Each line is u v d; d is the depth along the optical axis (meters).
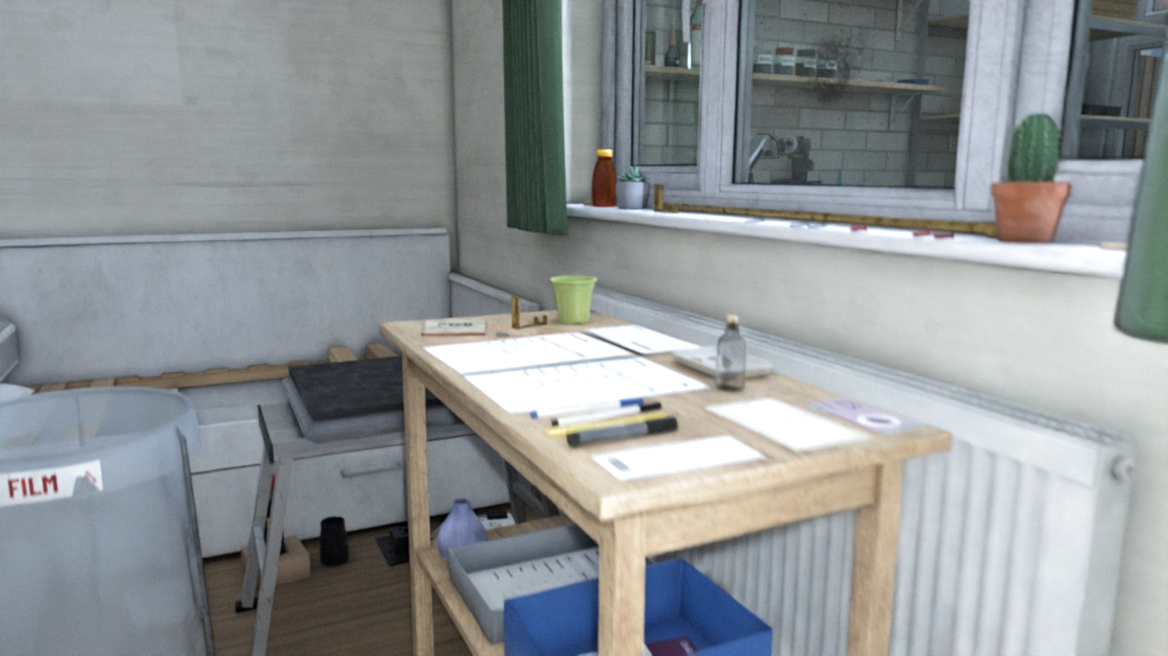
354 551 2.230
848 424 0.958
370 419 1.616
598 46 2.242
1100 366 0.942
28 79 2.533
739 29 1.727
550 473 0.838
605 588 0.820
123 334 2.731
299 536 2.249
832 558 1.239
